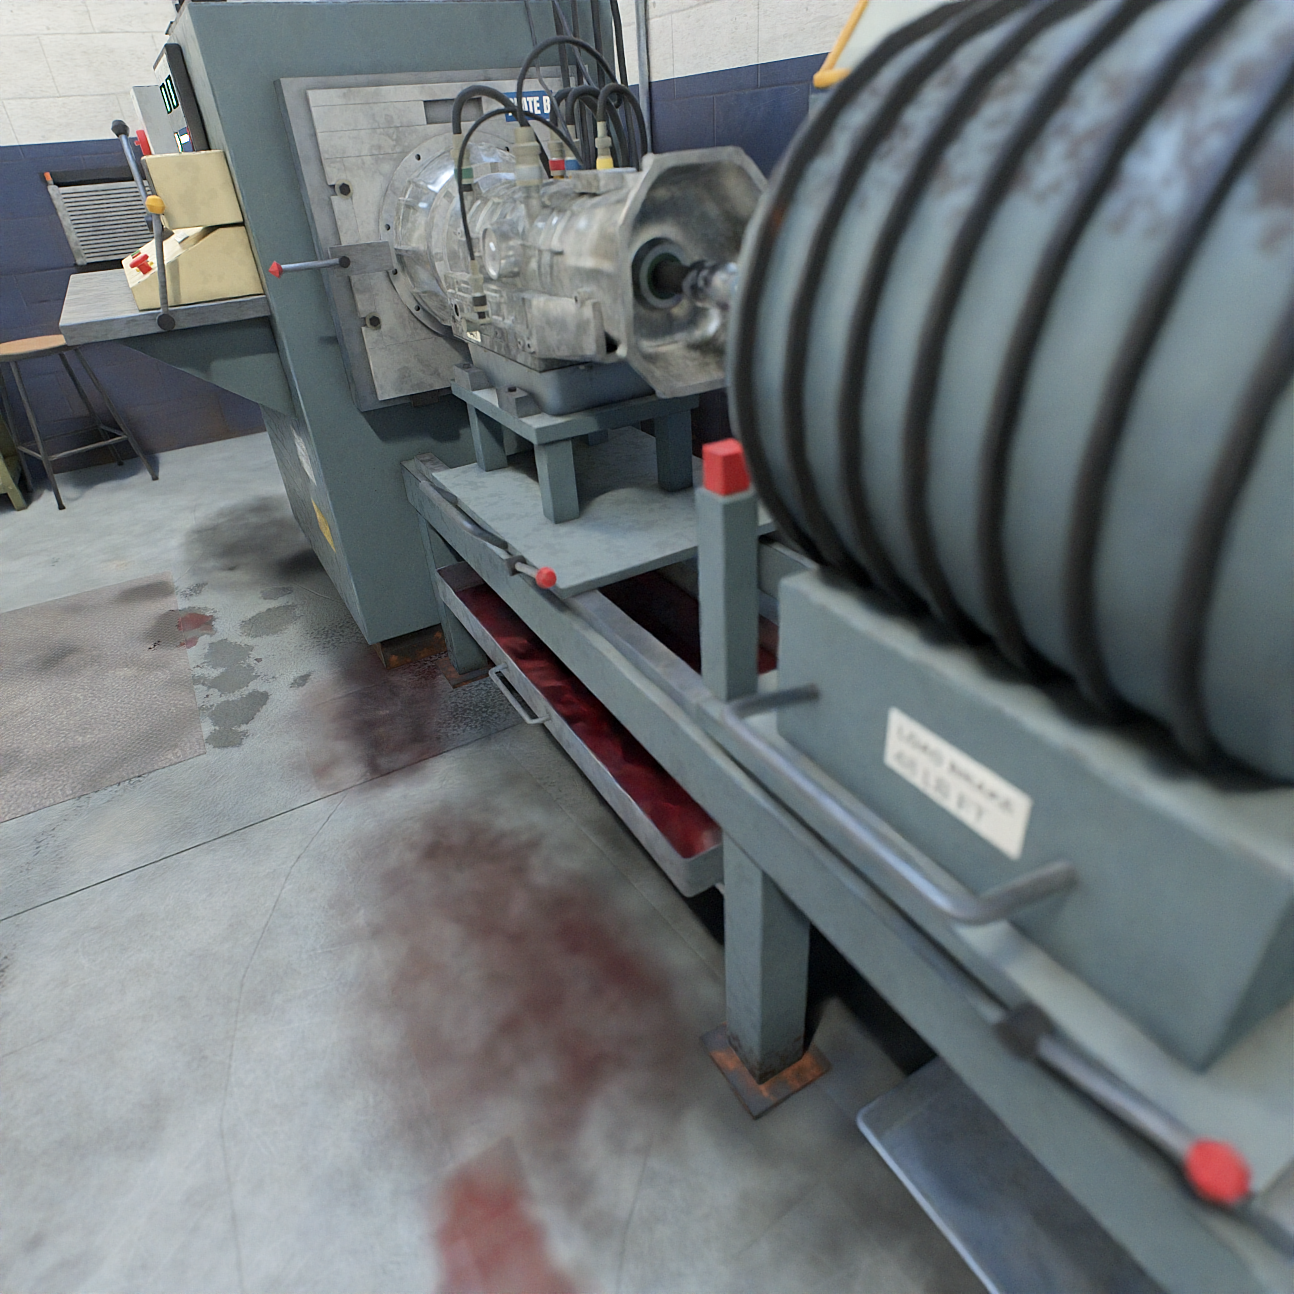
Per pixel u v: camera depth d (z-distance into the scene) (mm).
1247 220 381
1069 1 526
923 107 559
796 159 618
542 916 1476
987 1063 689
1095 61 475
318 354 1778
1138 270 416
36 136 3355
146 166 1564
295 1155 1154
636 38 2459
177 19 1661
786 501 749
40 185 3424
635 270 1149
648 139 2583
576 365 1351
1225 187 385
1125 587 460
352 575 2026
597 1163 1118
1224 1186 482
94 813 1801
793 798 832
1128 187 428
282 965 1427
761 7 2043
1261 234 376
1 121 3286
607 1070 1226
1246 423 367
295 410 1915
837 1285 983
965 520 543
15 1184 1147
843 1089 1178
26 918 1558
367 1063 1263
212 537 3085
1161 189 414
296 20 1521
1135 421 423
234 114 1534
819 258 590
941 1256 999
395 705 2069
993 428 478
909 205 532
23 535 3240
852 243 573
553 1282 1005
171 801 1817
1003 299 479
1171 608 442
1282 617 395
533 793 1756
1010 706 608
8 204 3400
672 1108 1172
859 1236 1022
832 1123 1139
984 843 667
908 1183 1034
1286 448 368
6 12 3166
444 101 1628
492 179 1526
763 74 2107
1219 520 389
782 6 1985
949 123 521
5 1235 1092
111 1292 1028
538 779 1793
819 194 608
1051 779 585
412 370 1801
